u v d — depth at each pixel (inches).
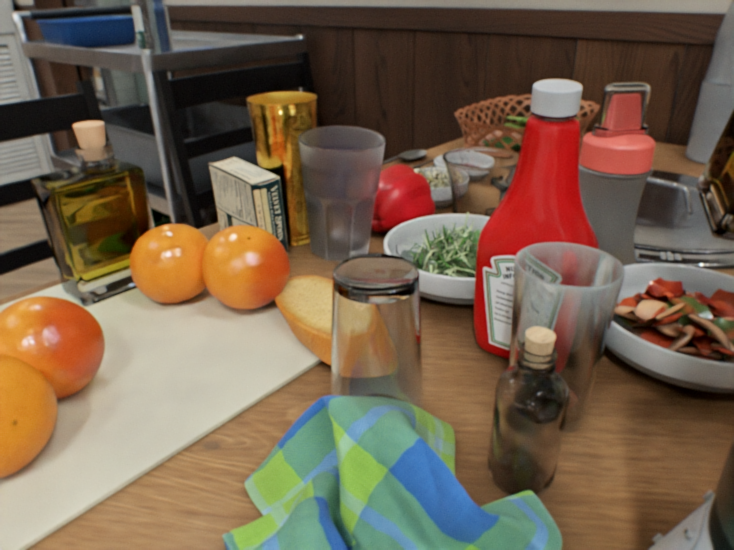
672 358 15.13
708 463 13.60
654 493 12.84
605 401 15.71
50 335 14.47
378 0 53.68
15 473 13.45
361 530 11.45
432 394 16.10
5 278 86.42
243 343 18.31
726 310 17.39
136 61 48.24
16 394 12.53
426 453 11.45
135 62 48.40
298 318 18.07
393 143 58.75
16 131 37.93
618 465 13.61
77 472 13.47
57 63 108.25
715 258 23.03
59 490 12.98
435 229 24.44
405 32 53.07
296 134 23.08
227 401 15.75
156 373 16.94
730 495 7.59
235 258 18.23
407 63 54.14
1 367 12.67
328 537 10.20
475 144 38.18
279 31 63.91
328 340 16.86
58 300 15.30
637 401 15.69
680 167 35.42
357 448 11.90
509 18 45.84
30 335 14.29
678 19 38.15
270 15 63.62
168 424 14.94
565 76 44.77
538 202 14.46
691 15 37.58
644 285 20.06
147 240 19.28
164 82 44.66
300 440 13.35
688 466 13.53
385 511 11.85
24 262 39.51
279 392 16.28
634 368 17.03
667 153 38.35
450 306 20.48
